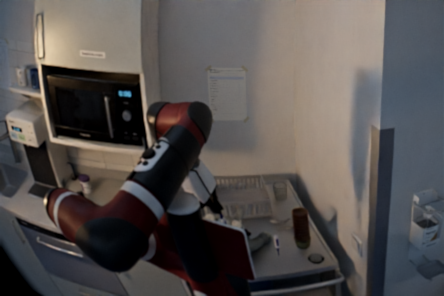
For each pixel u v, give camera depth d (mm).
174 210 426
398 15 938
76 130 861
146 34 1132
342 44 1172
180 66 1475
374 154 925
